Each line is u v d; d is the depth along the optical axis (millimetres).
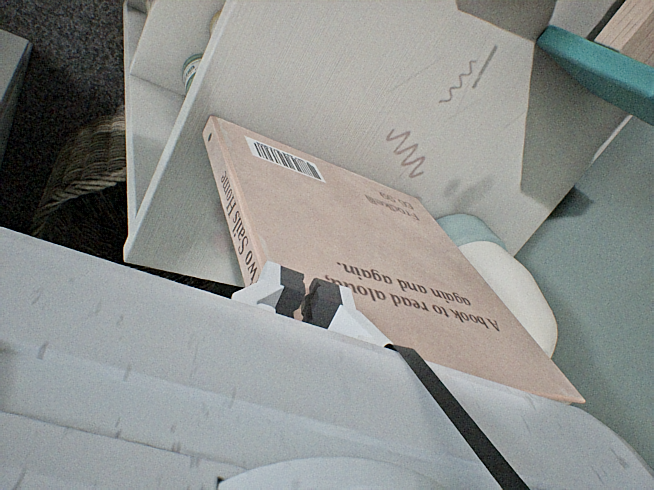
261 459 96
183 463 85
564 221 485
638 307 412
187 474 83
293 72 316
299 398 111
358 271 244
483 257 389
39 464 75
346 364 129
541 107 394
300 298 173
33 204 1099
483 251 396
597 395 422
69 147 963
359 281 236
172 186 337
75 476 75
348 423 111
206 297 130
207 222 363
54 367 94
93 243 1091
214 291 1196
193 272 386
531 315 355
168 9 588
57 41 928
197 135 321
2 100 660
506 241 479
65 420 86
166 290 125
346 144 360
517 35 350
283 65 311
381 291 240
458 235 409
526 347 277
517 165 424
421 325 233
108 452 81
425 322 237
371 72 332
